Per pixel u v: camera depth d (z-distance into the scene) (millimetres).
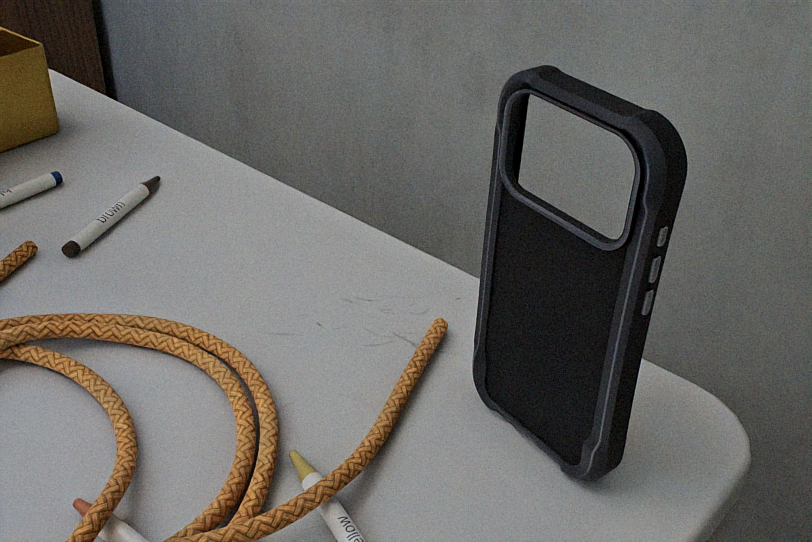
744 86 613
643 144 294
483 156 791
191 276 493
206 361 423
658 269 318
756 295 665
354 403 414
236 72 990
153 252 511
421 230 883
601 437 358
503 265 375
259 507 354
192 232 531
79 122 645
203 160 607
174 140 629
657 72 650
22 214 539
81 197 558
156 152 613
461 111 789
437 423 406
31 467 376
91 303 470
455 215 843
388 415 396
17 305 466
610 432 354
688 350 723
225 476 375
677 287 707
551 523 362
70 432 393
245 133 1022
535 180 762
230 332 454
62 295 474
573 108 314
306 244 526
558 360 365
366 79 855
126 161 600
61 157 600
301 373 430
